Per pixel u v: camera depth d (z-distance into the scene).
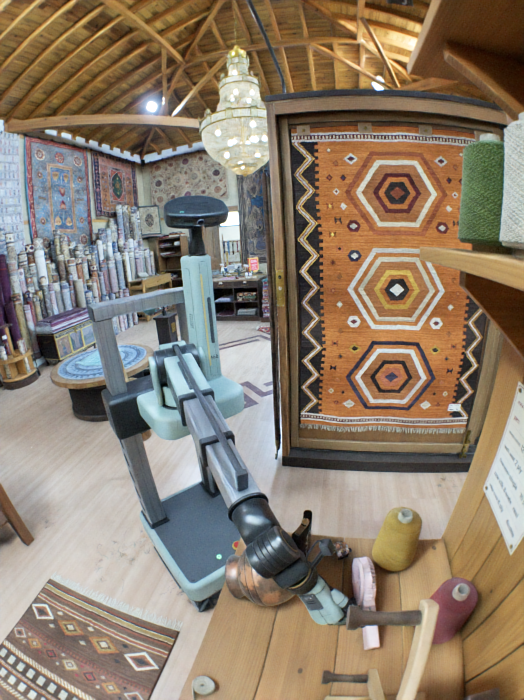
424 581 0.566
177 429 0.959
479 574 0.441
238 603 0.582
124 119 4.727
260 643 0.485
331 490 1.812
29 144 4.098
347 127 1.351
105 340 1.017
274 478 1.964
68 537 1.473
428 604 0.199
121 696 0.675
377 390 1.806
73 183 5.397
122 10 2.306
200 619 1.078
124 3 2.311
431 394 1.729
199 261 1.044
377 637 0.433
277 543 0.443
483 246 0.344
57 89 3.524
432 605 0.196
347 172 1.436
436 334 1.603
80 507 1.711
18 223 4.304
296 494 1.810
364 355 1.754
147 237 8.432
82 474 2.020
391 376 1.755
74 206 5.544
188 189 7.654
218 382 1.168
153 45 3.553
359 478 1.883
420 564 0.614
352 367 1.797
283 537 0.457
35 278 4.365
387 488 1.762
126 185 7.130
